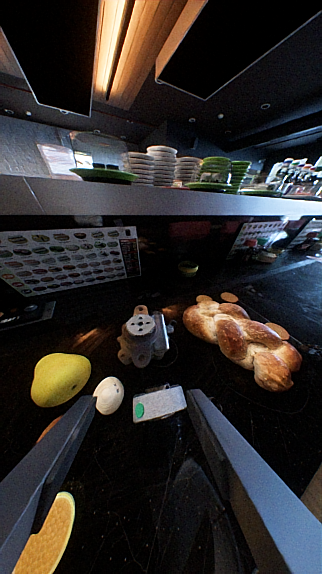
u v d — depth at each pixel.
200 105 2.588
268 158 4.853
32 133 3.674
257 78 1.963
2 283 0.312
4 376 0.203
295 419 0.178
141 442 0.155
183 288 0.426
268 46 1.324
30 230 0.258
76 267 0.351
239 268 0.576
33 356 0.230
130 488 0.130
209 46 1.353
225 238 0.539
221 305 0.296
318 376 0.224
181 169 0.708
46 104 2.395
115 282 0.437
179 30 1.287
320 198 0.662
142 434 0.160
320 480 0.207
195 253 0.528
